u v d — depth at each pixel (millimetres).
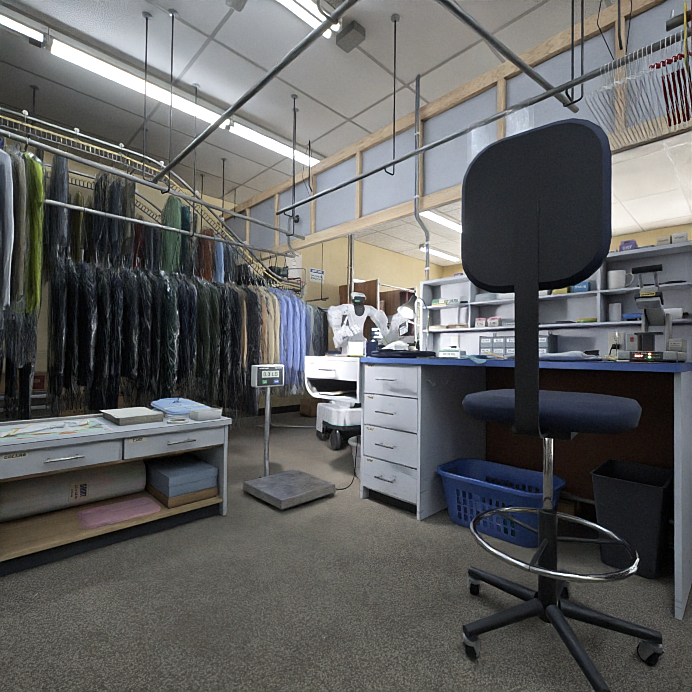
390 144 3051
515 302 1015
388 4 2222
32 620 1270
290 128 3462
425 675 1071
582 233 929
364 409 2374
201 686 1027
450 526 2006
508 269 1031
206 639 1195
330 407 3663
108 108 3209
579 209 934
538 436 1005
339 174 3469
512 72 2330
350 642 1190
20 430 1699
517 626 1270
